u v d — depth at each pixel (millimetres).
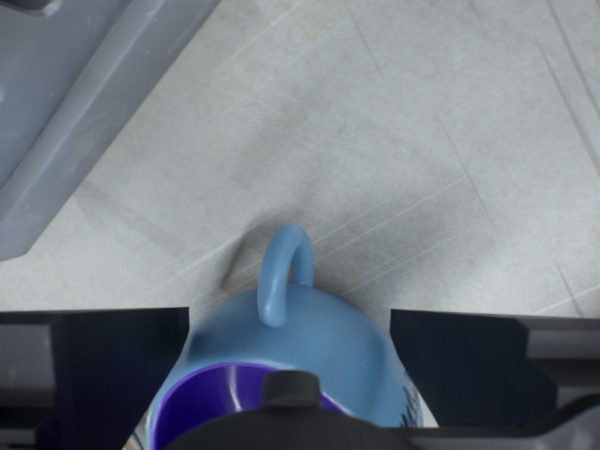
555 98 156
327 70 175
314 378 69
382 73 169
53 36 143
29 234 218
